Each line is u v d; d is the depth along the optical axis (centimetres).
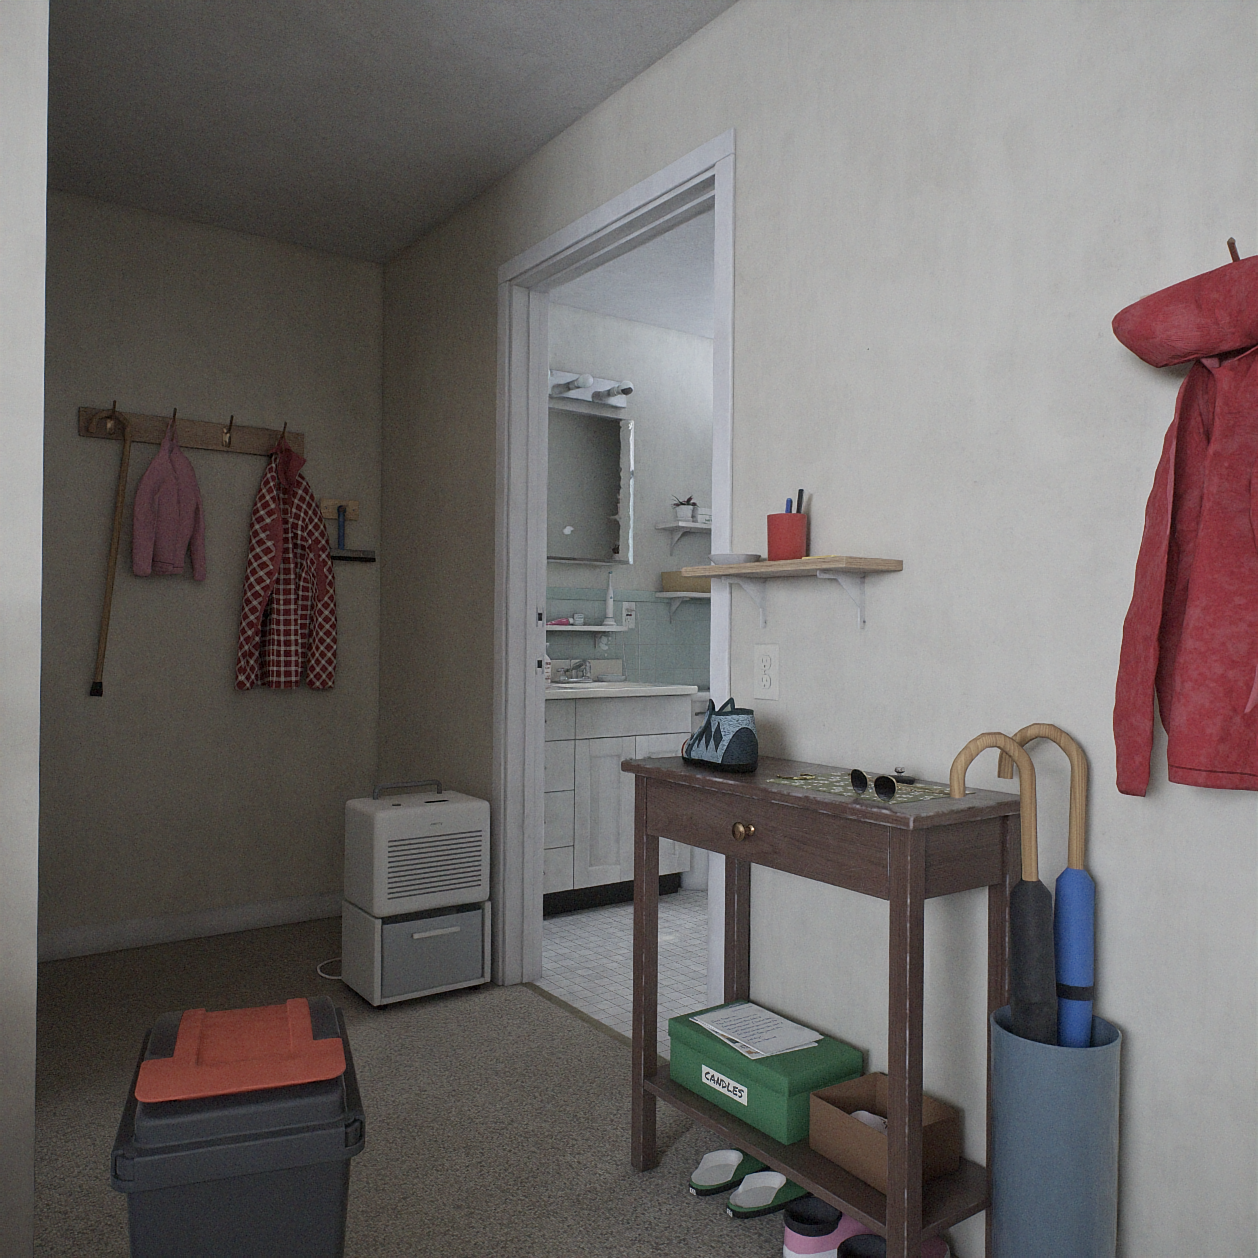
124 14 224.4
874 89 186.7
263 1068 122.6
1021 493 161.4
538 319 300.4
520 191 293.5
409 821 279.2
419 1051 249.6
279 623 345.9
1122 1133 147.0
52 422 315.0
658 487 450.4
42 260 124.0
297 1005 142.9
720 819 177.2
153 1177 113.1
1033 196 160.2
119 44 236.0
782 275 205.7
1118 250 148.9
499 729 297.8
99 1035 257.4
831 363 194.6
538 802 302.2
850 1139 161.5
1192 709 126.6
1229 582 127.0
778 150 207.0
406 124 272.0
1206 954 137.9
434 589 337.9
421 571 346.4
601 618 432.7
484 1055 247.6
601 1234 174.7
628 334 440.8
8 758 122.1
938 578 174.1
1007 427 163.5
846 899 190.1
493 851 300.0
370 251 363.8
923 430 176.9
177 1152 114.1
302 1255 120.9
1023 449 161.1
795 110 203.2
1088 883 145.5
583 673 418.3
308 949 327.9
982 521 167.1
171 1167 113.7
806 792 160.4
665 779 186.5
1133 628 135.2
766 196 209.8
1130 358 147.3
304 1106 120.6
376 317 375.1
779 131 206.9
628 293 406.2
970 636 168.7
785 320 204.9
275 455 346.9
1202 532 127.7
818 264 197.7
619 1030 264.0
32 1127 123.6
